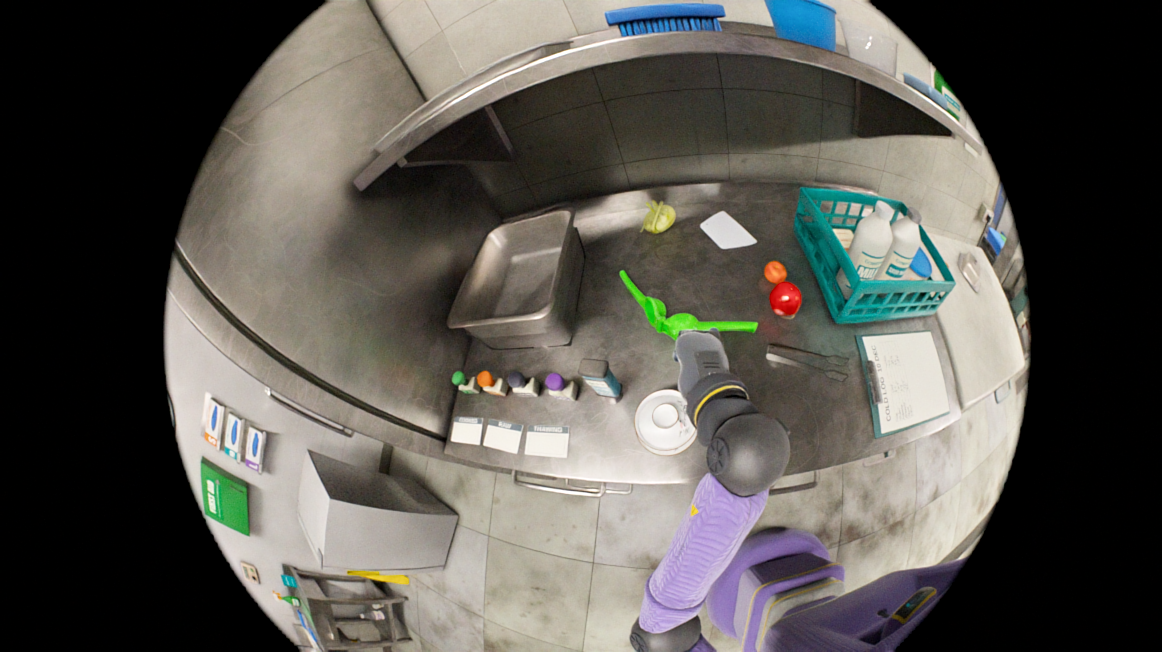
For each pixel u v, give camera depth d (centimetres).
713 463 19.4
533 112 55.8
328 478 71.3
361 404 39.7
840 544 66.6
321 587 52.8
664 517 105.8
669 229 71.5
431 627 85.0
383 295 45.8
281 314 23.3
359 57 19.7
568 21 32.2
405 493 116.6
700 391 24.9
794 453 37.2
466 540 120.0
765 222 63.7
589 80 47.5
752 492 17.1
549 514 119.8
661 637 17.9
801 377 43.1
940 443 56.9
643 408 43.9
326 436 112.9
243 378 56.3
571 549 107.7
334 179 29.7
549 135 62.3
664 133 59.1
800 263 54.5
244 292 15.3
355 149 32.1
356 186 35.3
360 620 61.3
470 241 73.1
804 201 47.4
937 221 41.4
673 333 51.2
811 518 81.2
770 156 57.2
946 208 33.3
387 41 23.7
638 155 66.3
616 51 19.0
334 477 76.5
